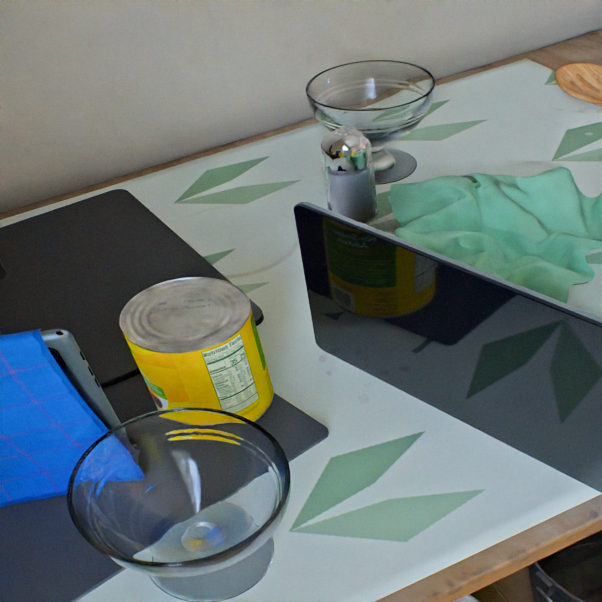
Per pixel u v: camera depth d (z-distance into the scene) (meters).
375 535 0.506
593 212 0.721
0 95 0.753
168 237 0.744
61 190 0.847
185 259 0.717
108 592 0.494
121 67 0.785
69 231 0.766
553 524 0.500
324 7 0.834
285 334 0.649
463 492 0.523
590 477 0.508
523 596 1.253
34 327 0.668
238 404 0.556
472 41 0.944
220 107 0.861
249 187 0.812
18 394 0.463
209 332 0.514
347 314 0.570
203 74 0.827
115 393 0.613
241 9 0.797
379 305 0.536
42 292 0.701
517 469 0.533
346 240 0.512
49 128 0.795
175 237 0.743
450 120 0.872
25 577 0.503
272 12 0.813
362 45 0.884
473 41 0.945
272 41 0.835
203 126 0.867
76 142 0.817
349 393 0.596
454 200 0.685
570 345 0.440
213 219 0.776
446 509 0.515
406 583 0.480
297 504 0.528
